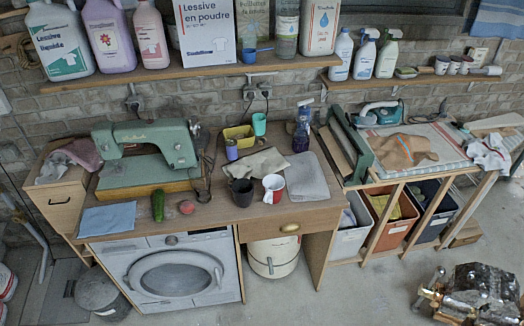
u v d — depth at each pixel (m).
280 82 1.493
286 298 1.777
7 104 1.266
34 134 1.429
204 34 0.963
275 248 1.585
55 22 0.843
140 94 1.388
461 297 1.320
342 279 1.866
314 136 1.520
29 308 1.667
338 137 1.411
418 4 1.373
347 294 1.791
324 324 1.657
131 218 1.120
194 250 1.308
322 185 1.242
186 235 1.203
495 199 2.354
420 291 1.531
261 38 1.215
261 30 1.192
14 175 1.571
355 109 1.692
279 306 1.740
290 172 1.310
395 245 1.876
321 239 1.563
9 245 1.963
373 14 1.328
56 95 1.319
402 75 1.416
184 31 0.941
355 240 1.717
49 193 1.254
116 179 1.192
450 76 1.475
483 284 1.261
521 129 2.089
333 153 1.394
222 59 1.035
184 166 1.220
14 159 1.438
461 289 1.302
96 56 0.953
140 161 1.275
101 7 0.853
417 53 1.507
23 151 1.477
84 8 0.853
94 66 1.009
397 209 1.882
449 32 1.453
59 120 1.408
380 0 1.335
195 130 1.104
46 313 1.655
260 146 1.458
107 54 0.949
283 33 1.011
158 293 1.446
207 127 1.581
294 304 1.748
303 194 1.192
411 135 1.440
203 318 1.683
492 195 2.389
